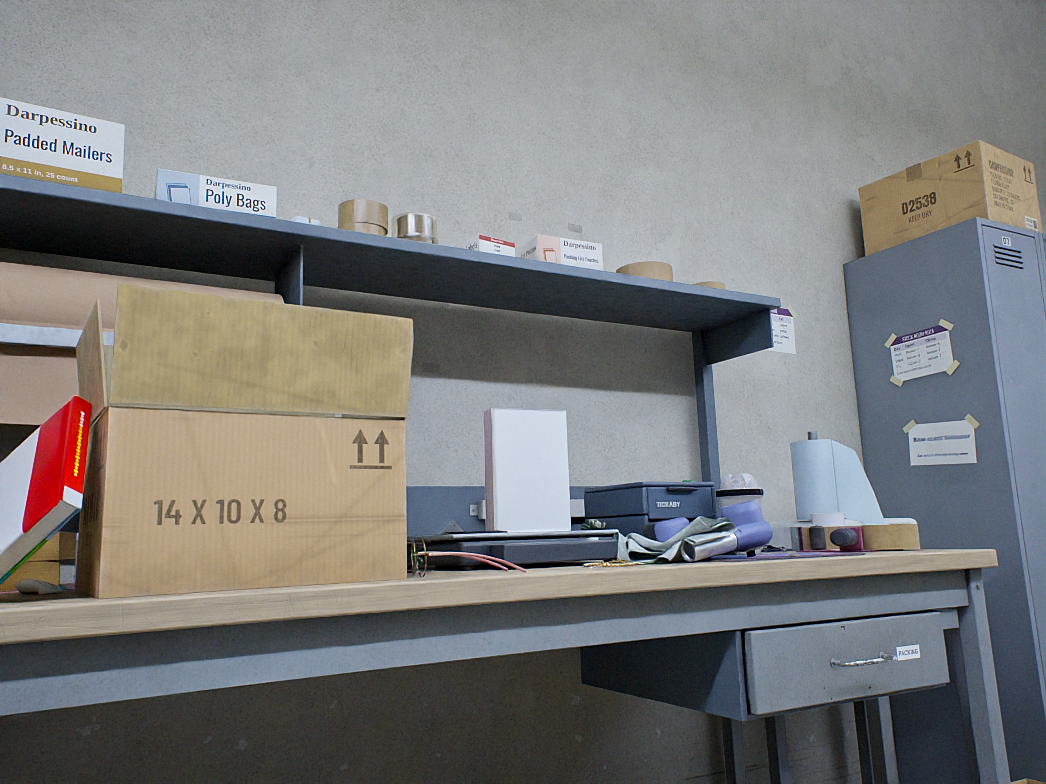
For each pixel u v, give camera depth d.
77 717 1.506
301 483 1.055
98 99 1.695
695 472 2.315
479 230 2.092
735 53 2.680
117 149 1.413
